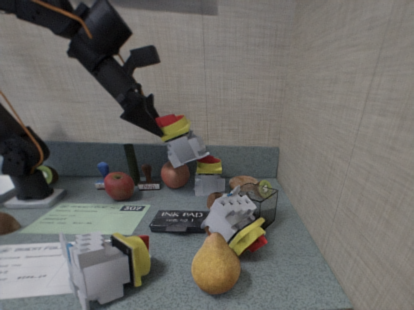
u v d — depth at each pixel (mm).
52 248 429
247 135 747
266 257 438
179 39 602
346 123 360
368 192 310
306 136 529
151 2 561
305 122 533
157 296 347
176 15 578
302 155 557
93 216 533
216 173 623
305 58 524
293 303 348
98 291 310
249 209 408
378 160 289
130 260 335
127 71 475
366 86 310
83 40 424
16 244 435
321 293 367
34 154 508
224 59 634
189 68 637
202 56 626
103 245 310
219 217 396
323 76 436
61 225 495
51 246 433
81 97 649
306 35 515
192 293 355
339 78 378
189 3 568
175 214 527
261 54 636
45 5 382
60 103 652
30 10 392
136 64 456
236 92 679
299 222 556
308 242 487
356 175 337
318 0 452
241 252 400
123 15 569
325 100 430
